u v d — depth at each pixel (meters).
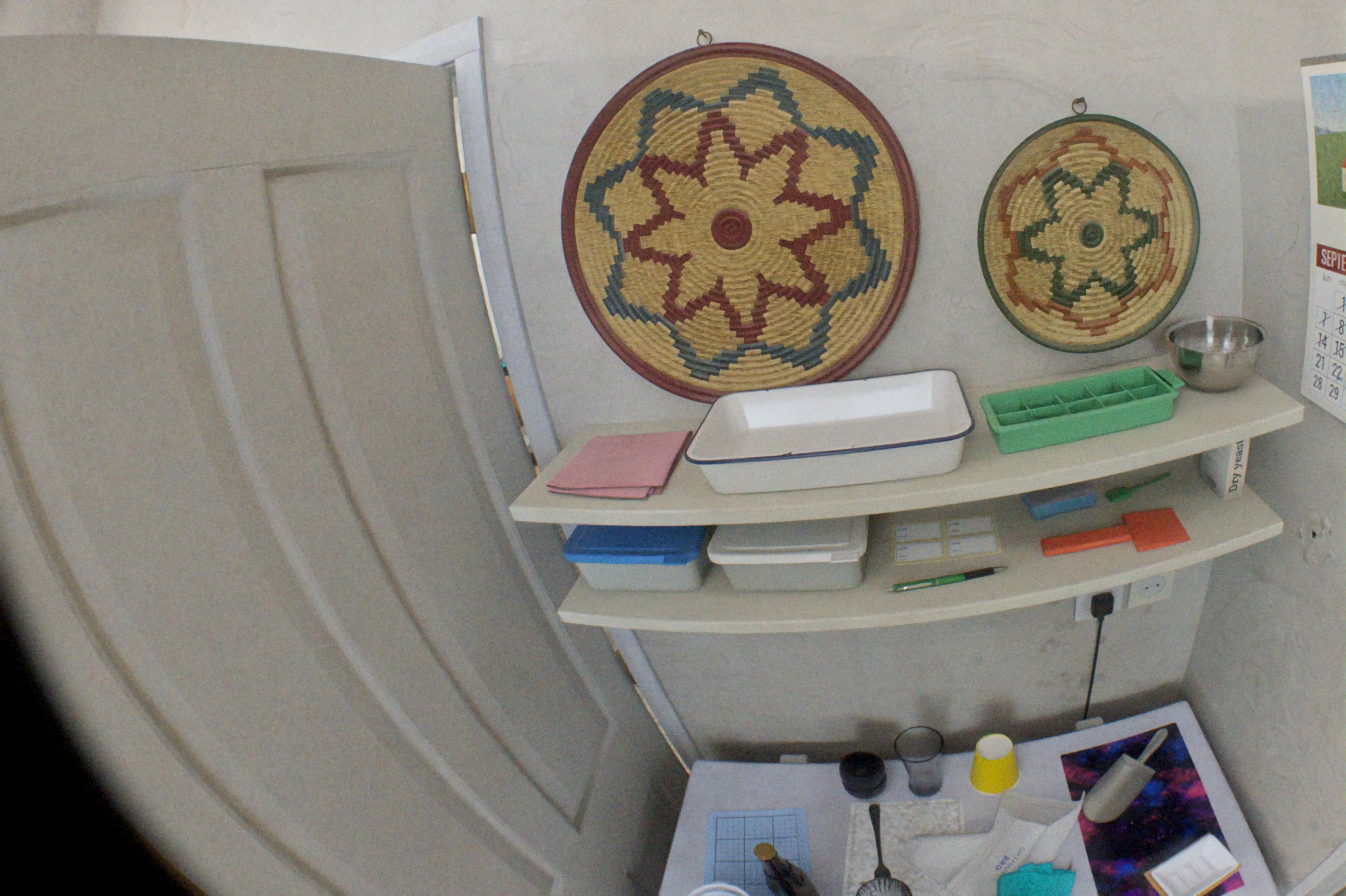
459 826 0.335
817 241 0.734
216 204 0.293
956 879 0.533
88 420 0.121
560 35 0.697
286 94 0.382
